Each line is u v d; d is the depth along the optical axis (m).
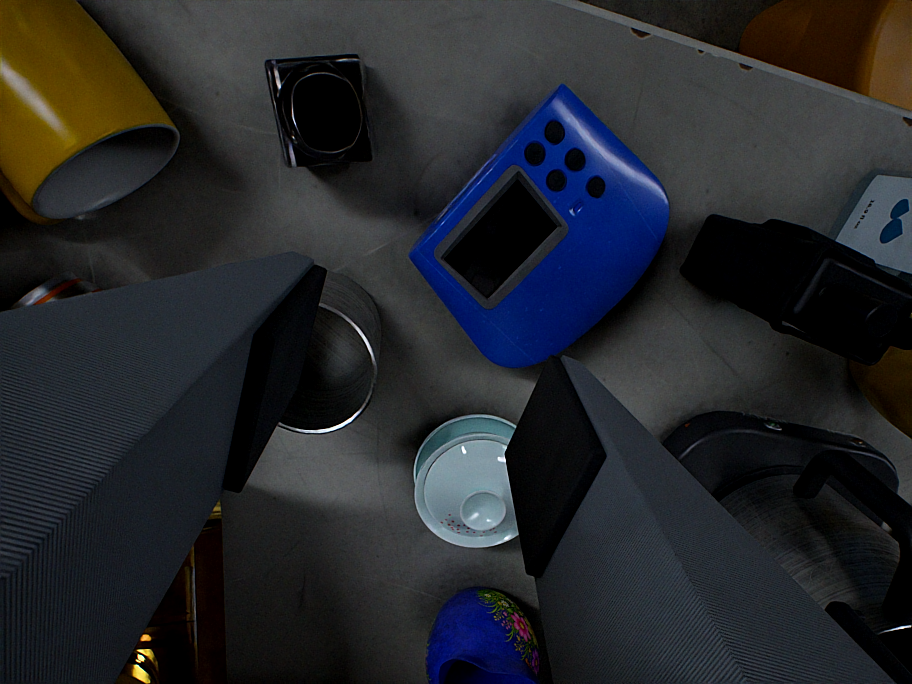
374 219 0.409
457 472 0.454
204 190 0.390
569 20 0.364
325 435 0.485
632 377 0.485
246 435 0.063
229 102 0.368
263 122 0.375
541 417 0.088
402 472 0.509
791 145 0.410
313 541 0.535
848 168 0.421
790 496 0.458
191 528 0.057
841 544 0.410
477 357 0.464
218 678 0.361
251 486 0.502
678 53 0.377
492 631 0.500
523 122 0.373
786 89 0.393
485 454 0.453
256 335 0.058
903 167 0.424
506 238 0.391
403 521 0.534
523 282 0.404
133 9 0.342
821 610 0.051
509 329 0.424
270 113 0.373
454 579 0.572
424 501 0.476
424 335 0.452
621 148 0.374
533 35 0.366
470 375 0.471
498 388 0.479
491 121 0.386
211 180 0.388
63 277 0.374
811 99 0.397
